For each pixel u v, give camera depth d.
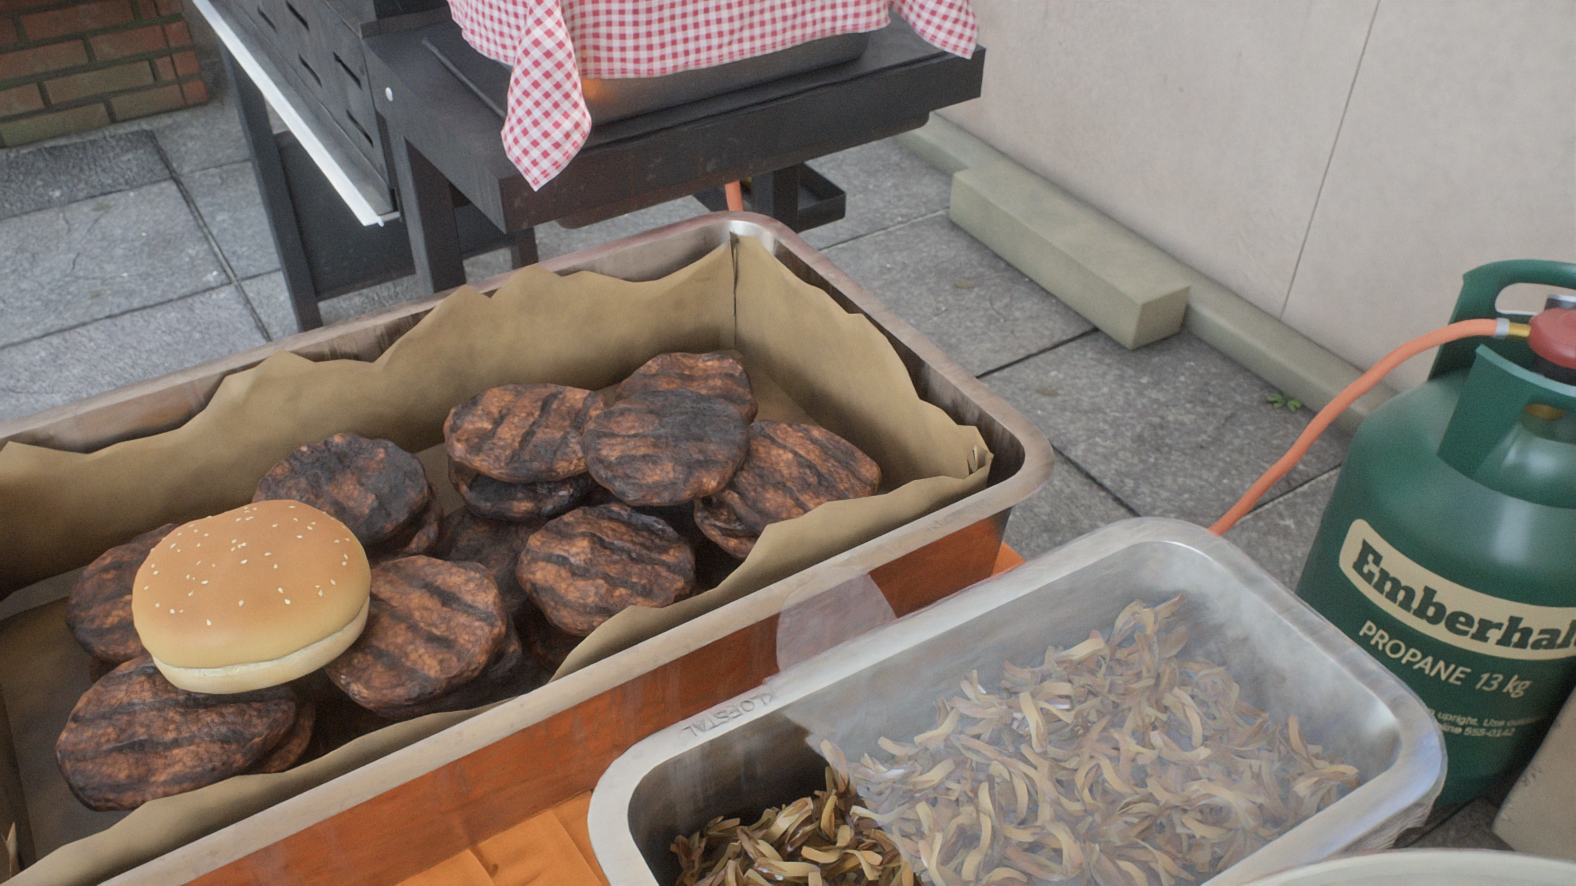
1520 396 1.168
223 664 0.542
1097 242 2.254
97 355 2.147
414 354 0.740
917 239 2.457
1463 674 1.316
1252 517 1.861
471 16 0.982
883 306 0.753
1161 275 2.172
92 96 2.751
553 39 0.877
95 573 0.642
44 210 2.521
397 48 1.118
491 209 0.973
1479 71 1.725
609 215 1.020
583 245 2.432
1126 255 2.221
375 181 1.261
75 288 2.305
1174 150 2.230
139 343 2.175
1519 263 1.301
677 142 1.003
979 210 2.414
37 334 2.194
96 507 0.689
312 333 0.728
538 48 0.878
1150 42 2.194
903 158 2.714
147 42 2.748
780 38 0.997
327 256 2.115
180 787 0.524
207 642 0.536
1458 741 1.374
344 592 0.560
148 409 0.689
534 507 0.688
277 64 1.487
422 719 0.530
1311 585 1.456
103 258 2.384
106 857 0.470
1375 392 1.996
